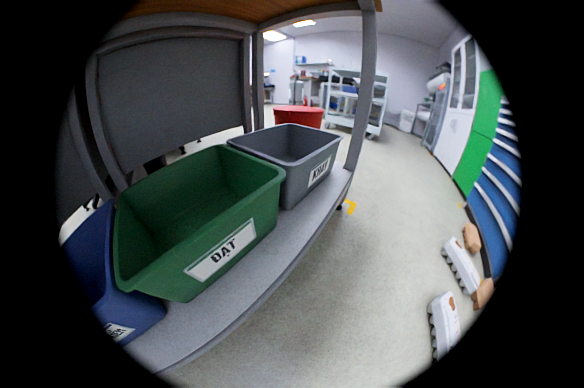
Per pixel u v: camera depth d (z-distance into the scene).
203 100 0.461
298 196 0.283
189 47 0.283
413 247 0.360
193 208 0.273
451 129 0.835
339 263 0.363
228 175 0.306
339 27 2.176
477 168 0.379
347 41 2.499
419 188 0.681
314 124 0.636
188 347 0.058
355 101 3.477
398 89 2.462
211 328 0.095
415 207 0.540
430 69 1.478
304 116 0.592
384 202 0.585
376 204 0.576
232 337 0.174
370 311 0.221
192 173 0.255
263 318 0.231
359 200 0.602
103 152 0.170
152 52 0.183
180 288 0.099
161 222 0.213
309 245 0.251
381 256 0.362
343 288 0.295
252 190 0.262
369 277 0.309
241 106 0.623
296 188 0.257
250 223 0.170
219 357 0.115
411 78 2.032
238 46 0.434
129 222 0.117
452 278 0.180
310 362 0.126
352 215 0.528
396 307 0.204
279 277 0.178
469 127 0.469
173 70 0.293
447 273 0.210
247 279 0.168
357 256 0.376
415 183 0.730
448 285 0.170
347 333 0.182
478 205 0.286
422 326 0.110
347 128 1.891
